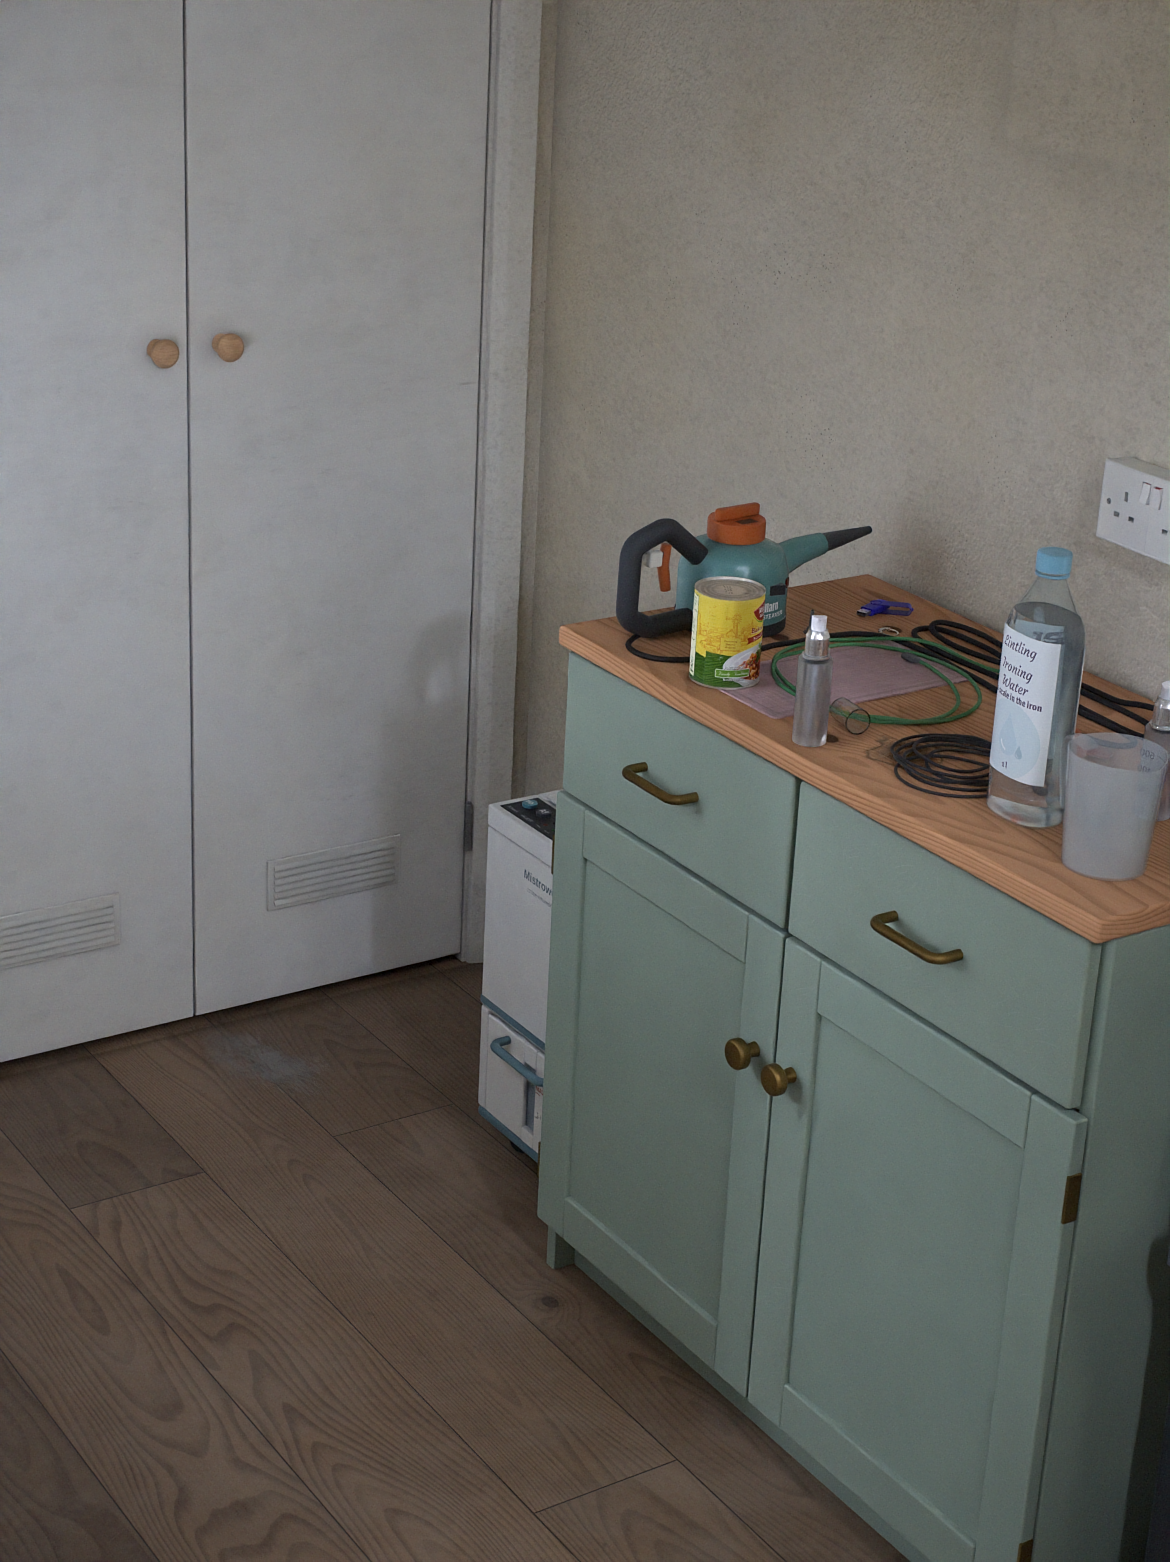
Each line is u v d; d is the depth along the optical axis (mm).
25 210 3305
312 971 3953
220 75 3386
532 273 3747
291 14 3412
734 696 2802
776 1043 2792
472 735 3967
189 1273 3271
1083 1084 2418
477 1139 3606
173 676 3648
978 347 3029
